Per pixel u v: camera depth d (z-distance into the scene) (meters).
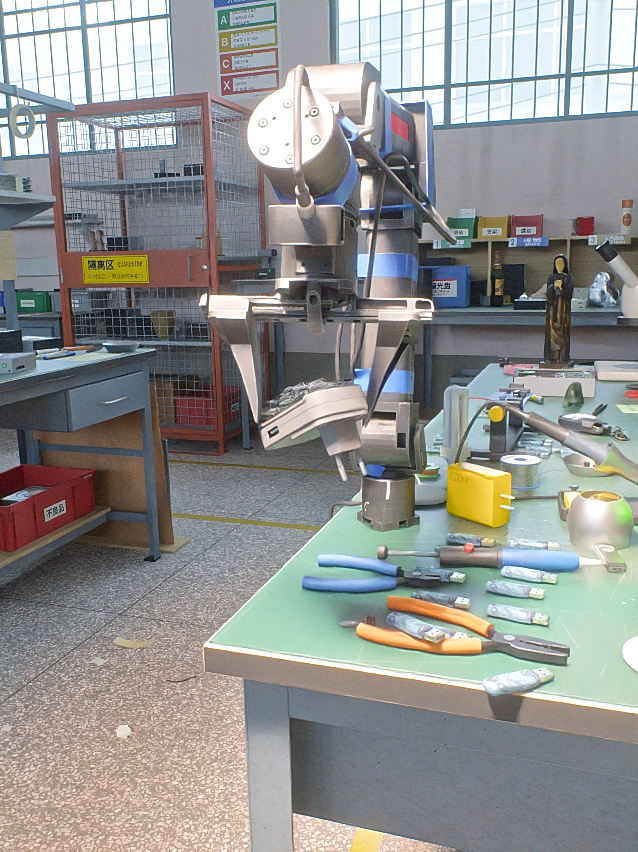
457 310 3.824
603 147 4.193
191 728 1.826
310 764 0.707
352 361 0.850
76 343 5.014
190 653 2.176
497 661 0.597
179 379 4.800
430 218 0.638
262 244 4.824
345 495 3.610
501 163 4.373
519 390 1.269
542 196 4.339
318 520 3.270
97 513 2.827
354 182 0.583
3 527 2.443
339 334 0.898
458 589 0.728
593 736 0.547
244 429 4.502
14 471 2.886
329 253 0.565
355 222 0.596
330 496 3.599
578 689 0.557
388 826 0.693
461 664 0.594
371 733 0.680
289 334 4.979
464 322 3.834
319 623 0.665
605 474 1.086
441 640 0.608
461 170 4.449
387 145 0.691
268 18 4.629
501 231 4.141
